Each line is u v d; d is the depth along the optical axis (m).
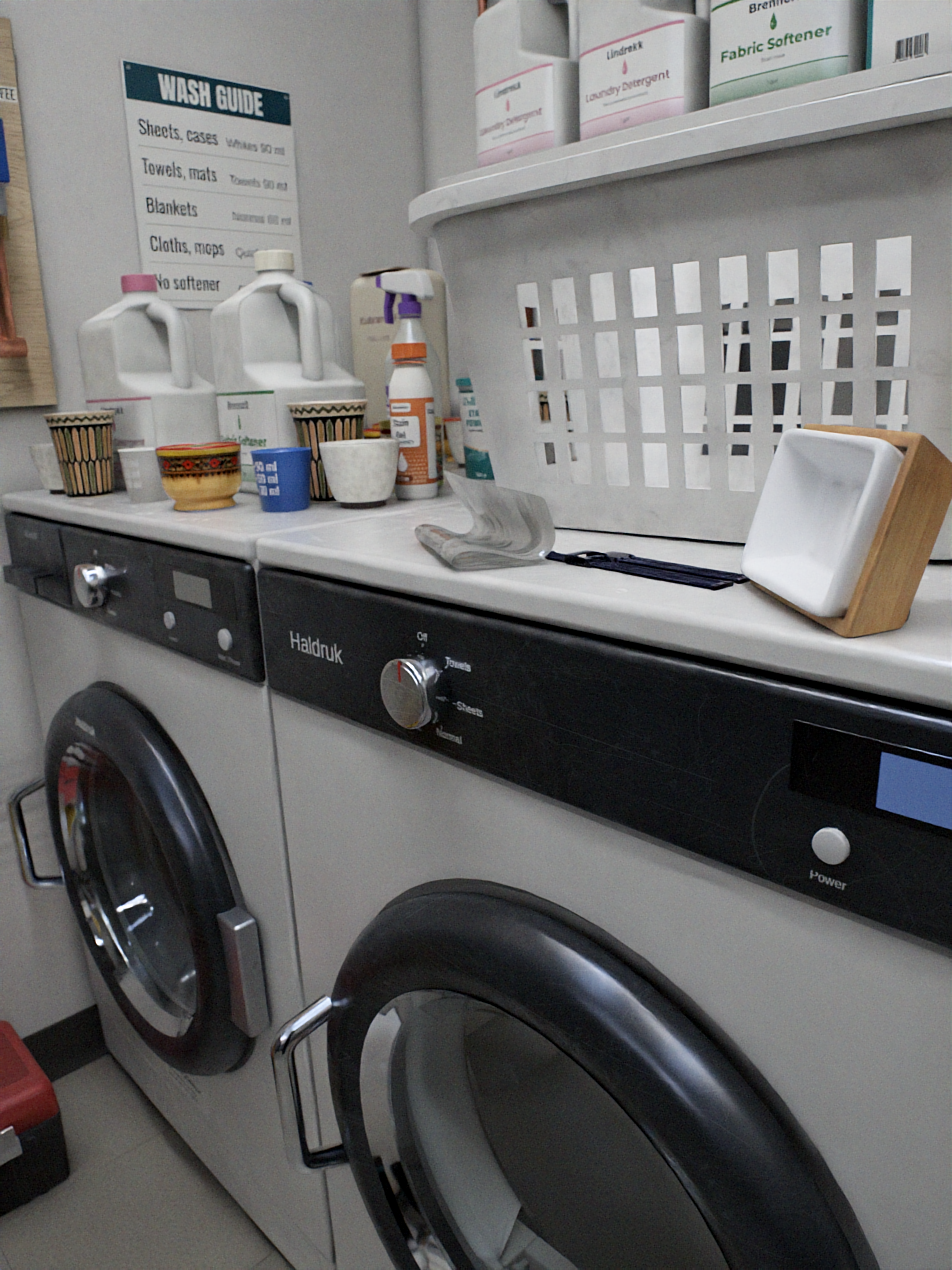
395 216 1.671
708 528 0.657
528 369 0.879
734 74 0.998
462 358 1.736
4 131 1.173
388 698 0.634
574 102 1.197
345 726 0.733
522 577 0.571
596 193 0.616
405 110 1.643
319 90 1.513
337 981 0.751
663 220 0.592
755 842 0.465
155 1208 1.226
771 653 0.438
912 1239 0.449
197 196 1.395
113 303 1.338
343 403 0.951
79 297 1.302
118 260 1.332
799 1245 0.461
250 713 0.848
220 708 0.893
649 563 0.591
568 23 1.244
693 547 0.651
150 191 1.342
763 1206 0.467
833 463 0.471
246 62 1.412
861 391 0.550
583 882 0.572
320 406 0.946
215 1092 1.162
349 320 1.641
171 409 1.172
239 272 1.469
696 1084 0.494
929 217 0.490
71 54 1.229
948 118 0.465
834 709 0.417
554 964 0.556
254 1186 1.146
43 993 1.445
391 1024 0.729
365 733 0.714
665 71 1.060
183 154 1.367
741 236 0.563
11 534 1.250
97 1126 1.374
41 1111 1.223
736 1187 0.473
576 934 0.573
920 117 0.463
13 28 1.170
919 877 0.403
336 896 0.806
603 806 0.538
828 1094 0.470
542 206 0.647
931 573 0.542
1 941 1.382
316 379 1.042
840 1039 0.457
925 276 0.502
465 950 0.603
